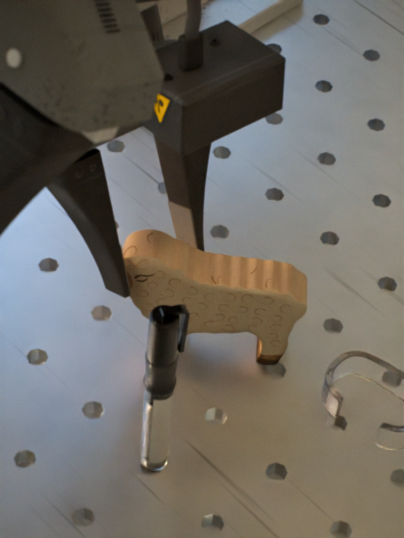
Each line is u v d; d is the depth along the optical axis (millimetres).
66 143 474
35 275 920
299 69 1057
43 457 837
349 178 991
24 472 830
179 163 827
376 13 1101
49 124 462
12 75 453
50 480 827
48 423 851
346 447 855
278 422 862
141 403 865
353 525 822
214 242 947
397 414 872
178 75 704
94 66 446
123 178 978
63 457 837
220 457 845
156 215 959
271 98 727
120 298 913
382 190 986
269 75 717
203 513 821
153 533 810
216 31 734
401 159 1006
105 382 872
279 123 1032
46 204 958
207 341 897
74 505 818
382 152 1009
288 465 844
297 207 971
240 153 999
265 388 877
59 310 904
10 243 935
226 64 712
